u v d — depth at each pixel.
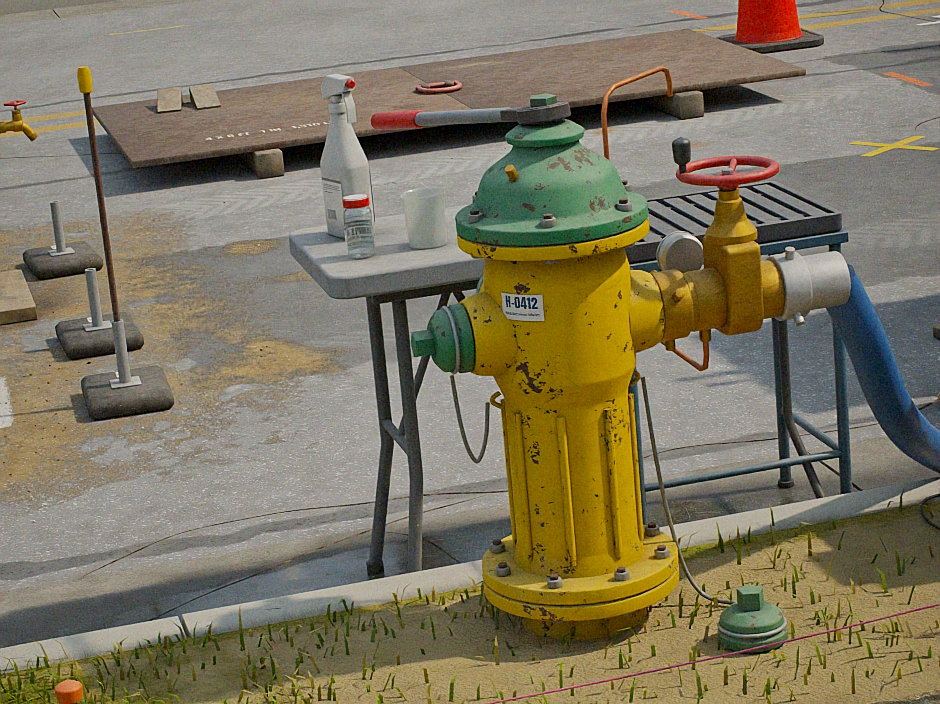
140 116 8.834
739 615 3.581
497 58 9.389
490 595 3.711
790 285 3.679
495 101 8.470
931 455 4.156
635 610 3.635
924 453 4.140
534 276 3.522
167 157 8.027
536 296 3.524
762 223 4.245
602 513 3.641
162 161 8.025
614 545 3.662
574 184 3.491
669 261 3.748
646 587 3.639
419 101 8.609
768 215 4.283
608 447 3.616
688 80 8.530
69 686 3.007
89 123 5.480
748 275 3.649
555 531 3.647
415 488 4.134
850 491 4.388
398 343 4.067
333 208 4.185
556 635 3.696
